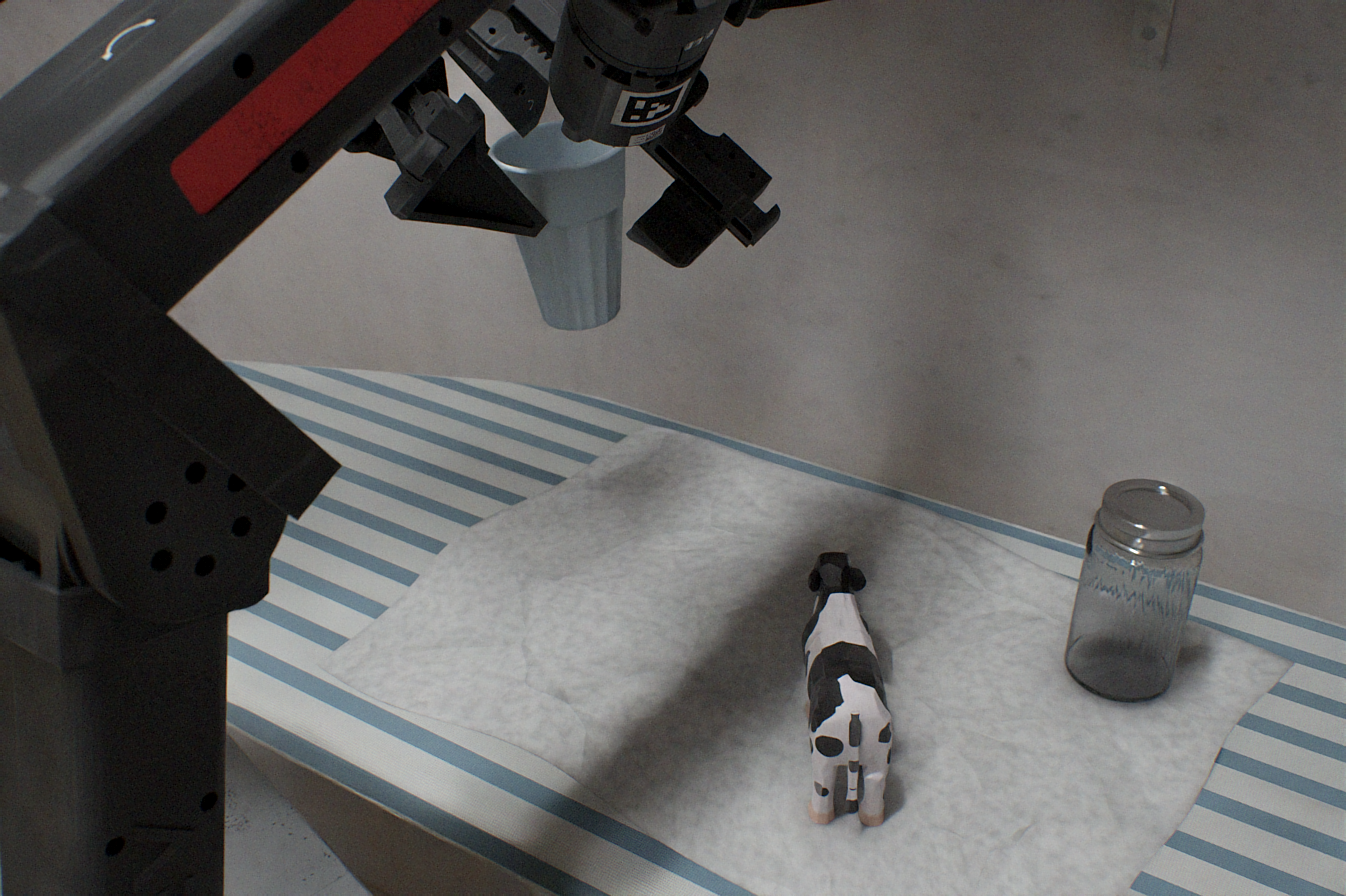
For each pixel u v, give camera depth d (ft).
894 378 2.887
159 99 1.027
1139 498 2.136
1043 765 2.107
